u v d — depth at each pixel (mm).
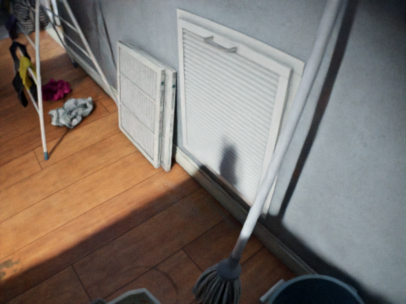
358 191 663
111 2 1265
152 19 1051
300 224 904
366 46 493
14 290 941
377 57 485
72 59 2094
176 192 1305
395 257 639
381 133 550
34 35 2773
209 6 782
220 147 1056
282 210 950
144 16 1087
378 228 654
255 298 970
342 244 784
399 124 507
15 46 1581
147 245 1117
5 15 3556
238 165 1016
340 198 721
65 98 1846
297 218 904
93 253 1082
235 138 960
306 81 473
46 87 1788
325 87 615
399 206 580
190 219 1206
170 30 992
